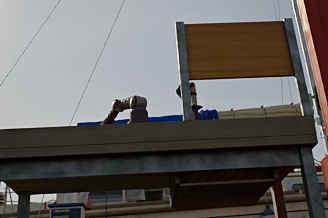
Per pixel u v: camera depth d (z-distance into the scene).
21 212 2.231
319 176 5.103
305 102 1.966
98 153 1.835
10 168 1.836
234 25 2.147
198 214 4.337
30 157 1.823
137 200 4.855
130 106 2.096
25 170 1.835
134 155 1.878
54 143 1.845
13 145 1.836
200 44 2.096
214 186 1.910
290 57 2.081
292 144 1.883
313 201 1.808
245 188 1.975
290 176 5.072
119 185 2.292
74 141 1.852
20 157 1.817
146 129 1.886
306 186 1.848
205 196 2.064
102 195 4.895
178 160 1.876
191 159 1.880
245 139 1.883
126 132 1.877
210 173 1.955
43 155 1.822
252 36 2.125
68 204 3.859
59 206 3.860
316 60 2.057
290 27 2.130
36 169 1.838
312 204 1.803
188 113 1.924
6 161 1.849
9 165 1.841
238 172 1.961
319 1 2.264
